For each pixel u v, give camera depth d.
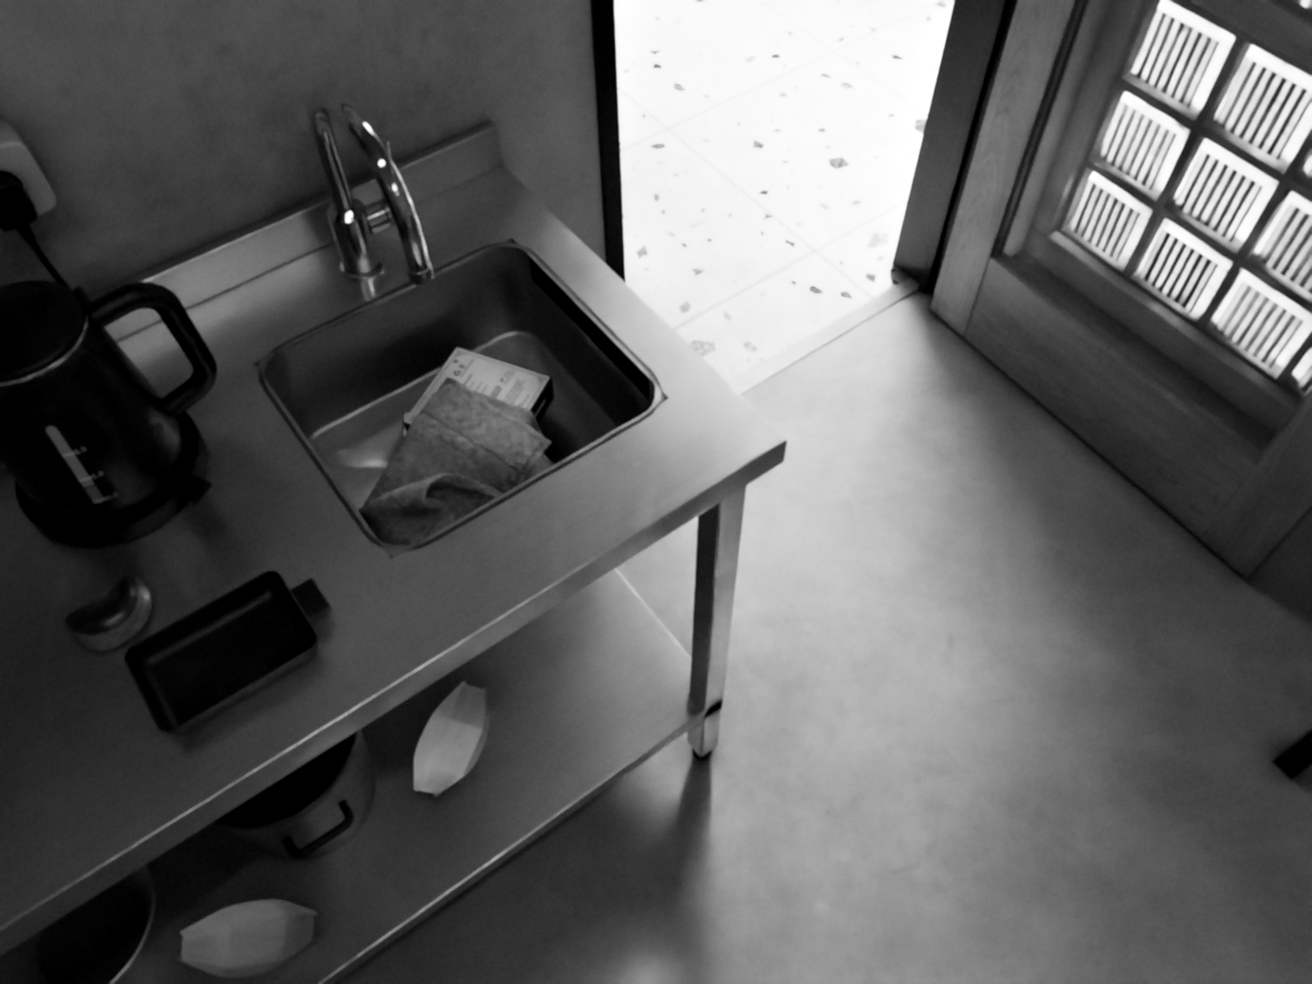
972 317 2.347
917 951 1.668
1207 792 1.811
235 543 1.049
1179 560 2.076
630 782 1.828
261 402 1.153
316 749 0.953
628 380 1.223
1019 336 2.249
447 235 1.305
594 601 1.760
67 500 1.003
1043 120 1.940
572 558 1.036
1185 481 2.050
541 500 1.076
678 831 1.779
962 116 2.145
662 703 1.655
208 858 1.523
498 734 1.627
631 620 1.739
